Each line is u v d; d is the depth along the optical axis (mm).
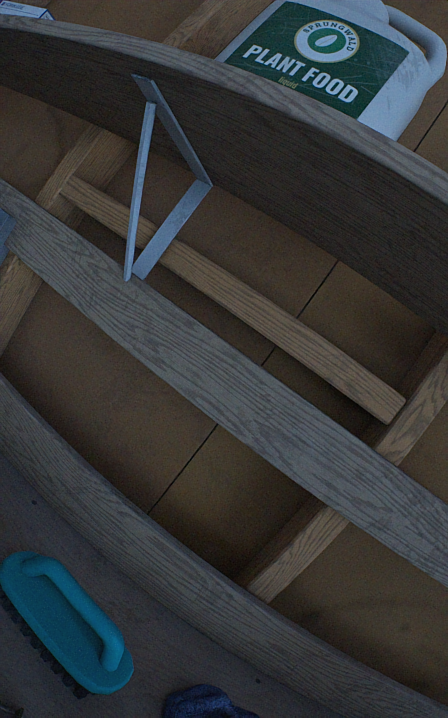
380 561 454
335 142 188
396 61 234
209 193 527
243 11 489
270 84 191
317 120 185
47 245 458
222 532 505
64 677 236
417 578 440
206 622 390
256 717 266
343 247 346
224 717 264
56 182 486
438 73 268
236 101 209
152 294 421
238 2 464
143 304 423
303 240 495
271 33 252
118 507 419
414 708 324
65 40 236
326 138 190
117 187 562
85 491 430
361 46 237
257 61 253
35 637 250
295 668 363
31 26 243
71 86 352
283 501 488
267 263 505
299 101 187
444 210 176
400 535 351
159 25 566
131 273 427
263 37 254
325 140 193
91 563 399
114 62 240
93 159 498
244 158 295
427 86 256
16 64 363
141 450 536
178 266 441
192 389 407
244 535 498
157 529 413
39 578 291
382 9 256
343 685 348
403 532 351
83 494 430
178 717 244
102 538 423
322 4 244
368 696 340
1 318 545
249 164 301
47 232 460
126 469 540
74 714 210
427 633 429
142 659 308
